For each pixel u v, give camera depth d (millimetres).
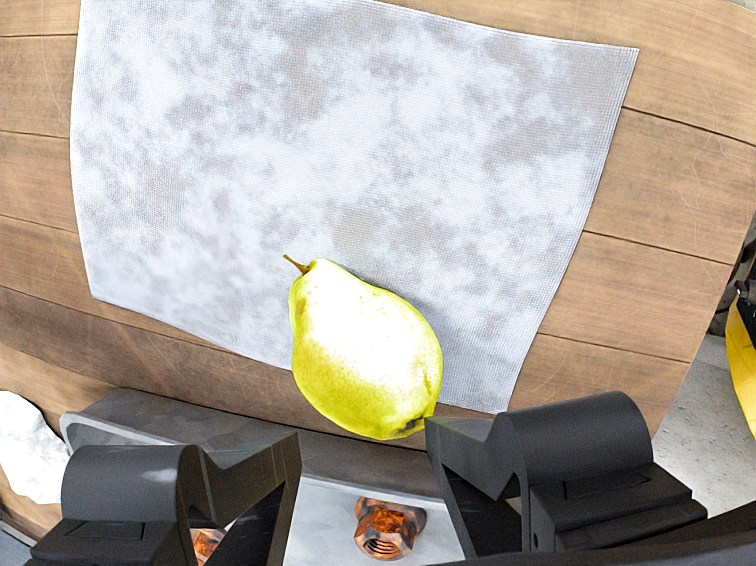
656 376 292
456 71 239
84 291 351
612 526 63
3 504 574
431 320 303
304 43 246
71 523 74
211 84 265
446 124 252
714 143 228
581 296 279
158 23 253
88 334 370
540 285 279
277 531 121
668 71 219
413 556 406
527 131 245
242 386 358
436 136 255
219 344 343
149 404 366
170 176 294
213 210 299
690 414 1012
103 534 71
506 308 289
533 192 258
